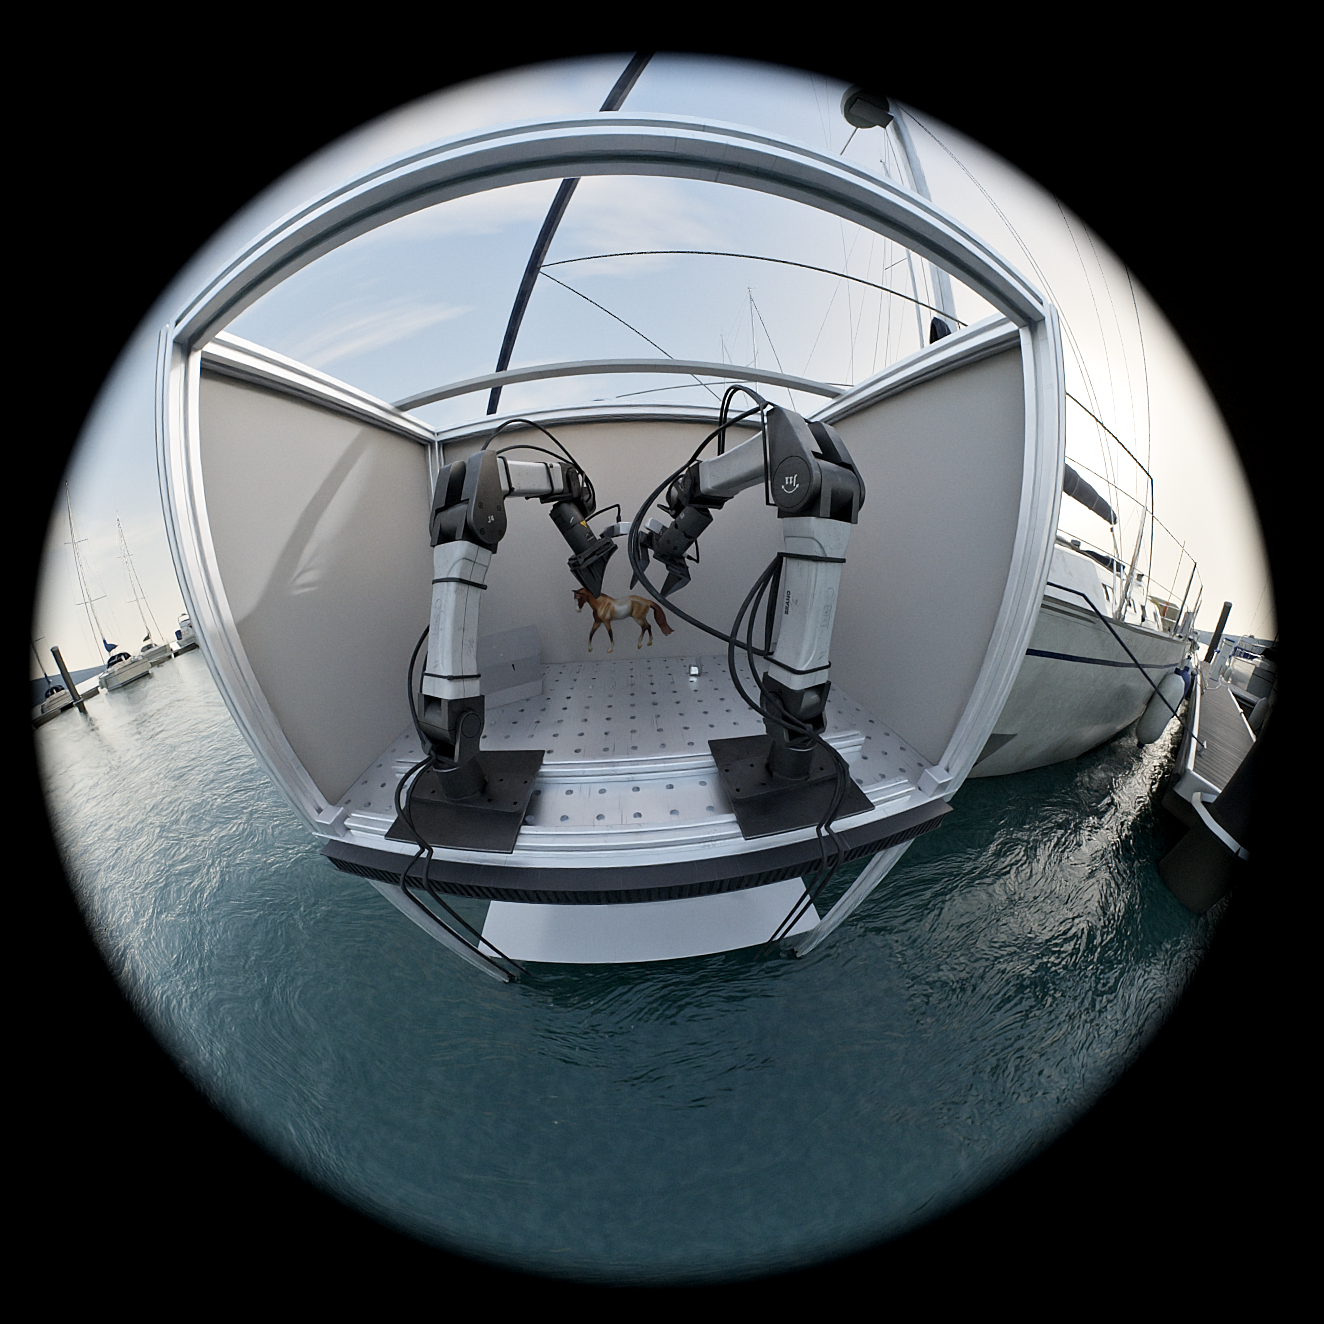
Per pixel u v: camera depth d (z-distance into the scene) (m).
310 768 0.309
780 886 0.829
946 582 0.374
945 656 0.393
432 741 0.328
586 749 0.527
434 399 0.422
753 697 0.687
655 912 0.782
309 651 0.326
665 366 0.442
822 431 0.252
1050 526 0.180
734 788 0.373
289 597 0.282
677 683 0.765
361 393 0.300
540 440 0.640
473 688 0.345
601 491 0.716
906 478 0.408
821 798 0.353
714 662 0.888
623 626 0.881
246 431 0.146
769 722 0.361
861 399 0.417
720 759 0.442
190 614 0.131
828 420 0.557
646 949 0.673
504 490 0.349
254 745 0.212
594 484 0.706
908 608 0.469
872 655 0.585
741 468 0.341
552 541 0.760
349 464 0.354
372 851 0.290
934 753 0.415
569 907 0.789
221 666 0.164
